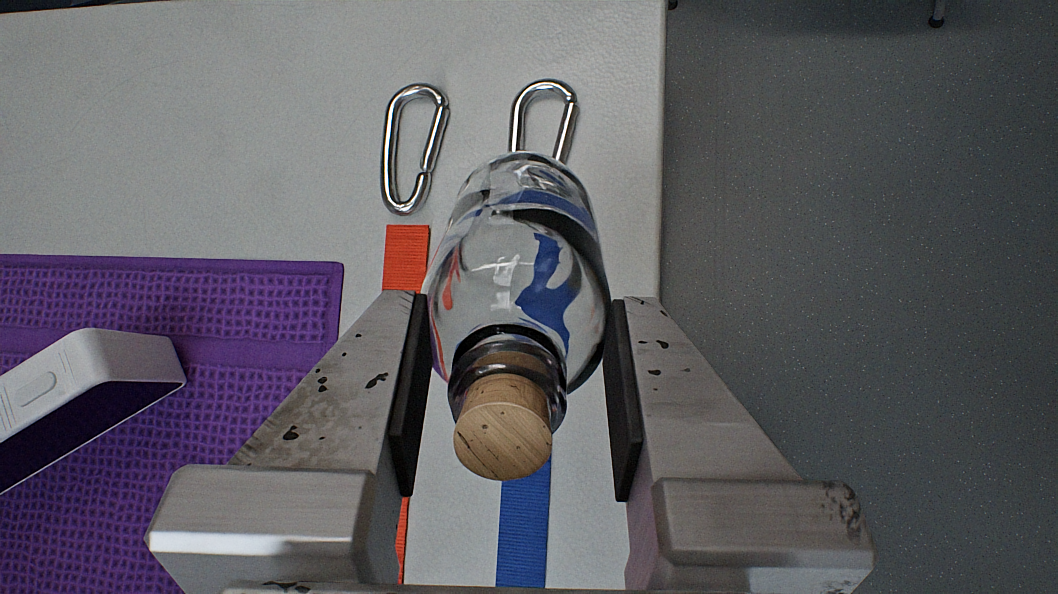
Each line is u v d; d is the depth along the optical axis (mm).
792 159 1181
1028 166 1106
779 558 77
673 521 80
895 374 1093
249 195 389
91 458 378
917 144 1145
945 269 1105
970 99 1140
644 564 87
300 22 402
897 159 1147
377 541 85
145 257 393
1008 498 1034
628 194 347
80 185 413
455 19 382
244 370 369
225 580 82
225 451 363
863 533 79
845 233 1144
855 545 78
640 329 110
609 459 327
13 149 428
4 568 377
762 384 1130
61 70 431
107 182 409
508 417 94
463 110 372
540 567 322
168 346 366
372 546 82
